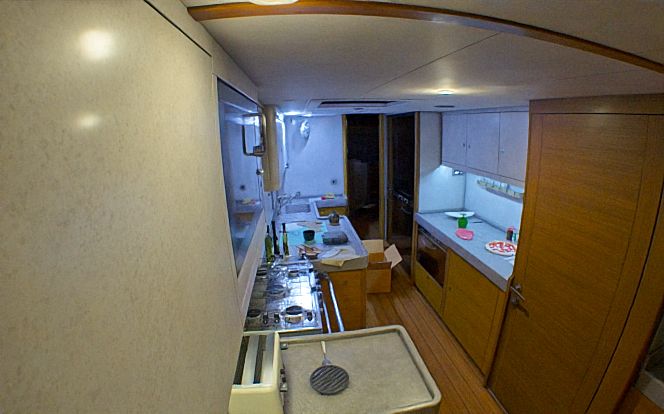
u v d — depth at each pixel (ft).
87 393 0.411
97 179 0.539
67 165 0.443
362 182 18.883
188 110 1.134
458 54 2.050
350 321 7.804
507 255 7.065
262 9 1.138
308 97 5.169
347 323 7.806
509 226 8.524
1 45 0.277
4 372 0.260
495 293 6.287
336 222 10.047
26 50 0.324
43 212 0.379
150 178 0.798
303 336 4.439
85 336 0.444
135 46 0.676
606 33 1.184
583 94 3.427
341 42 1.809
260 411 2.760
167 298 0.841
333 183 14.217
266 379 2.838
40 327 0.340
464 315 7.691
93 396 0.425
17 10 0.293
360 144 25.006
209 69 1.428
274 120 6.240
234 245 1.916
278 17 1.304
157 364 0.702
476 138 8.248
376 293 11.368
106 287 0.539
